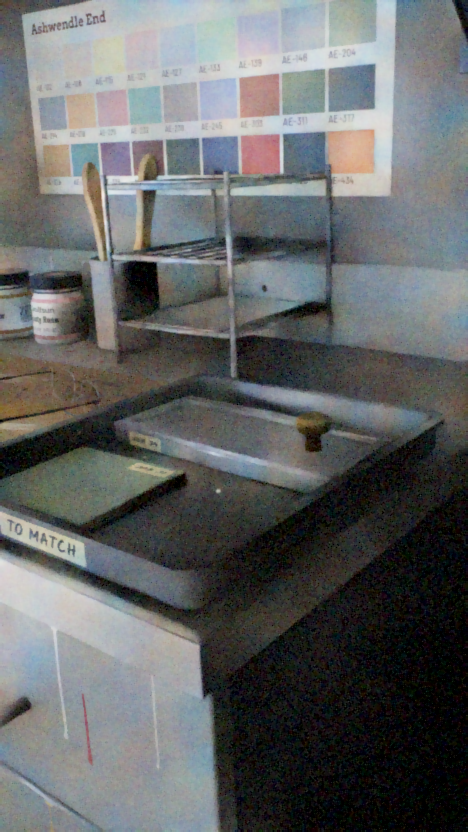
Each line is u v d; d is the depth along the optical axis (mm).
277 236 1035
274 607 459
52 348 1053
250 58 989
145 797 500
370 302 954
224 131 1041
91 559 466
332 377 863
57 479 587
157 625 427
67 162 1236
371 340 966
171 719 462
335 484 511
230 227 797
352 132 931
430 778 724
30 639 536
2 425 750
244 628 438
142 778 496
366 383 835
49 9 1175
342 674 550
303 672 506
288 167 996
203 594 426
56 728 545
